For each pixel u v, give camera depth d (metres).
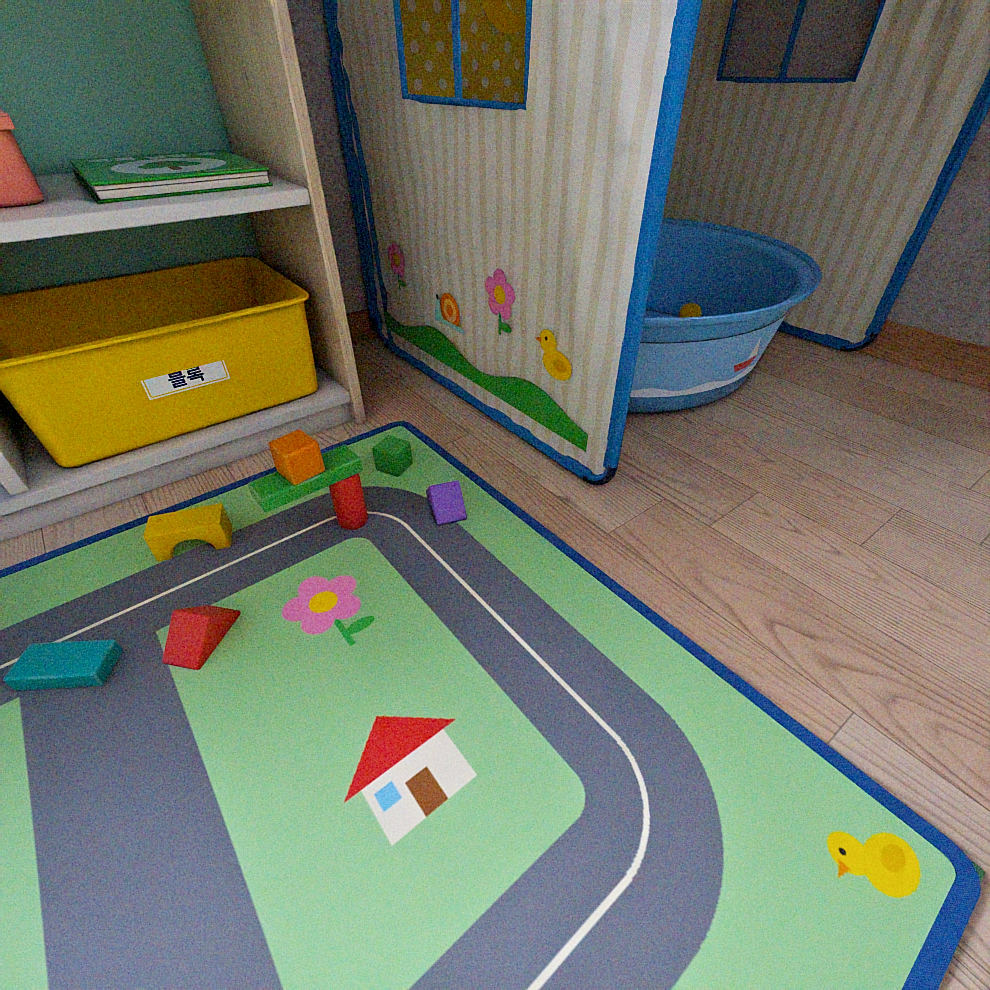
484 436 0.846
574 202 0.579
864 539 0.658
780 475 0.759
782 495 0.725
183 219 0.603
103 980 0.348
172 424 0.725
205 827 0.413
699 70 1.090
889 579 0.607
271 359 0.759
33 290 0.760
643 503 0.714
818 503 0.711
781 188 1.052
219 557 0.636
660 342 0.779
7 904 0.380
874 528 0.673
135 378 0.668
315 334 0.862
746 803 0.422
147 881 0.387
